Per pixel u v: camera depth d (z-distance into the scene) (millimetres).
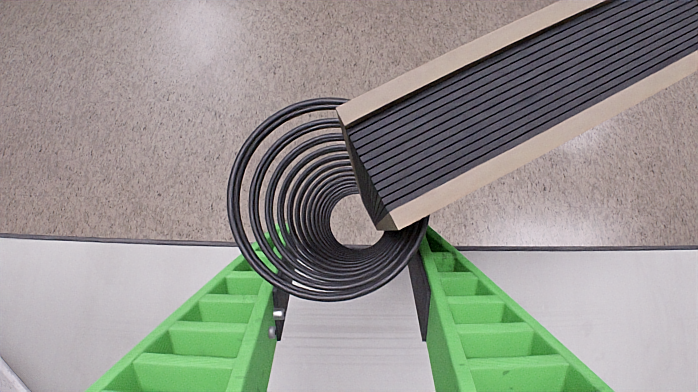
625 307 289
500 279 293
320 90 1351
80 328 267
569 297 290
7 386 235
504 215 1241
